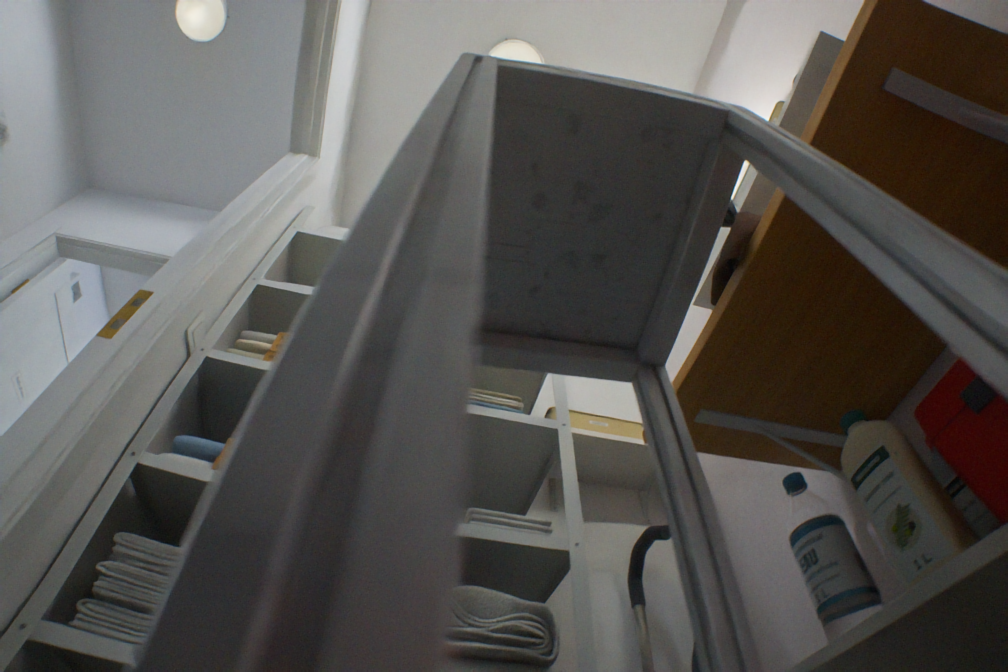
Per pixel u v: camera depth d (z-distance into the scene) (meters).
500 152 0.612
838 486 0.948
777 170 0.430
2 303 1.741
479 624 0.800
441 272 0.139
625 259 0.687
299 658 0.063
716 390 0.830
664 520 1.564
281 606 0.067
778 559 1.062
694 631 0.451
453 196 0.183
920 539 0.451
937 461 0.609
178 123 2.207
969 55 0.508
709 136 0.550
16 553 0.577
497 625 0.793
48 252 1.965
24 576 0.610
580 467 1.583
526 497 1.391
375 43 2.014
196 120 2.201
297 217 1.720
